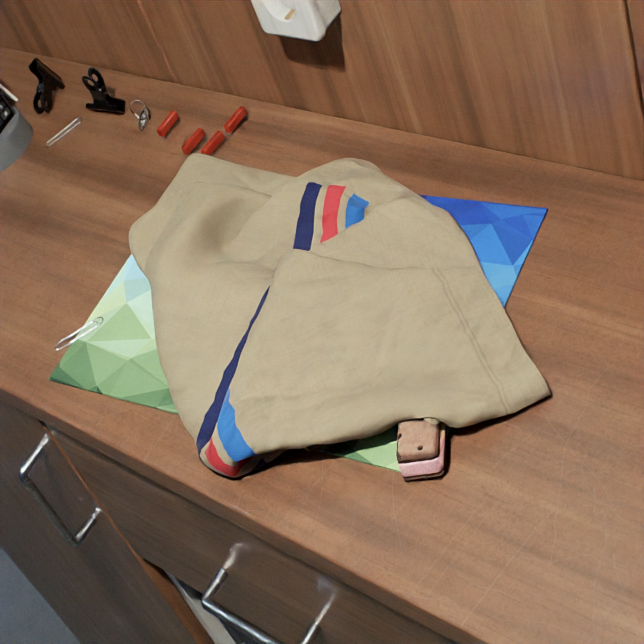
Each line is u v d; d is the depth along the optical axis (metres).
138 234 1.063
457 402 0.810
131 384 0.981
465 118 1.009
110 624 1.575
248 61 1.155
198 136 1.163
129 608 1.410
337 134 1.102
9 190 1.247
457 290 0.890
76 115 1.295
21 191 1.238
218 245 1.019
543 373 0.836
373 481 0.830
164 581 1.239
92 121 1.275
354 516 0.817
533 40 0.896
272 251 1.008
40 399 1.015
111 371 1.001
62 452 1.091
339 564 0.798
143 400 0.964
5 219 1.215
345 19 1.018
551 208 0.938
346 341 0.884
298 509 0.838
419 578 0.767
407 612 0.776
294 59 1.105
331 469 0.851
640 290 0.852
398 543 0.790
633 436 0.776
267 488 0.861
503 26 0.906
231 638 1.331
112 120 1.262
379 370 0.866
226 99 1.208
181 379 0.936
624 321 0.840
